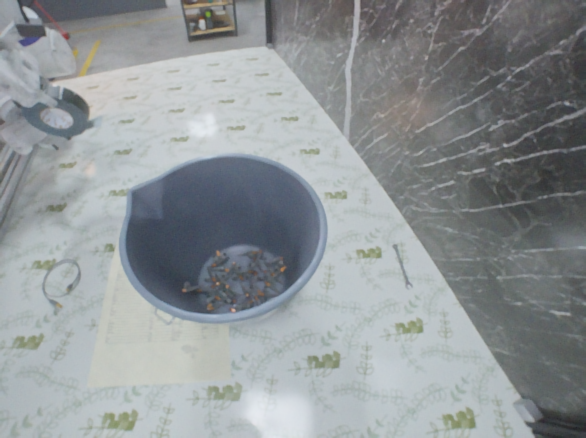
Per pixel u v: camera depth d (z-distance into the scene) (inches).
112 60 123.15
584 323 13.35
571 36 11.15
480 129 17.21
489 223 18.39
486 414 17.57
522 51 13.17
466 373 19.39
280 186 19.57
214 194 21.38
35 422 16.75
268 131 38.06
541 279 15.22
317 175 32.88
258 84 46.67
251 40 136.18
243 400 18.41
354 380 19.39
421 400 18.32
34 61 20.83
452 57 17.55
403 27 20.99
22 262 24.57
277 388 19.02
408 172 26.41
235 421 17.49
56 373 18.71
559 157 12.86
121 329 21.22
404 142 25.75
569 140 12.24
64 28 159.88
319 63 38.31
